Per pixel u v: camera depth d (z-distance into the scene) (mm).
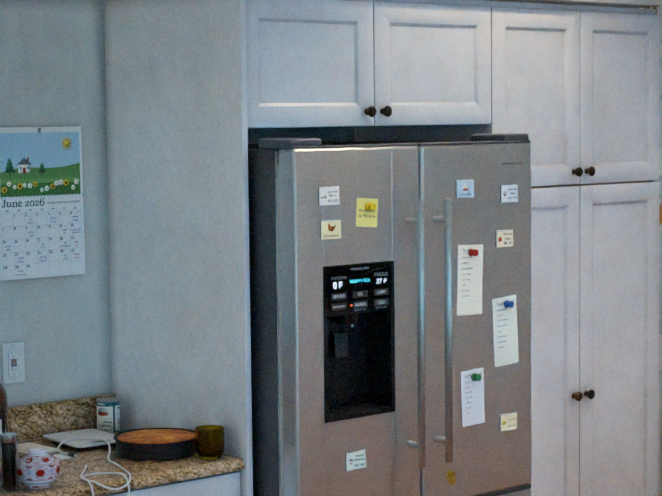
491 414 4932
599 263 5501
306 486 4491
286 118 4619
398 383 4685
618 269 5564
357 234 4557
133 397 4967
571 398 5439
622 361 5603
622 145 5542
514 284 4964
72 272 4930
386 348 4673
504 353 4952
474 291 4857
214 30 4555
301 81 4654
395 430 4688
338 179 4503
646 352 5676
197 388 4718
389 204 4626
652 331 5685
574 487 5473
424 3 4955
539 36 5258
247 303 4534
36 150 4833
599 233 5492
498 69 5139
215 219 4604
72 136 4908
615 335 5573
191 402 4744
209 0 4564
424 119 4952
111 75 4951
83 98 4935
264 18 4552
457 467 4853
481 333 4886
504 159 4907
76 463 4527
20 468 4206
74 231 4927
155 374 4872
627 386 5627
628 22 5517
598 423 5542
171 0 4698
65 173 4899
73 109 4915
